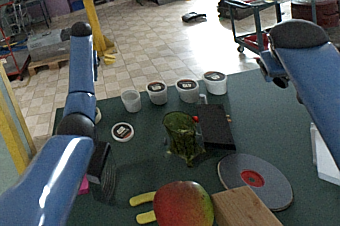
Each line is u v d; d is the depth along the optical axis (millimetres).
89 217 602
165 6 4355
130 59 2851
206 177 607
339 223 454
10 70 3243
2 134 825
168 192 510
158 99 903
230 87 883
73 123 485
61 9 5843
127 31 3751
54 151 376
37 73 3288
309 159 574
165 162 680
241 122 728
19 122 902
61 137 421
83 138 441
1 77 861
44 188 299
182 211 475
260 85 847
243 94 831
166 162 679
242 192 480
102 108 994
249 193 475
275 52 440
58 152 375
